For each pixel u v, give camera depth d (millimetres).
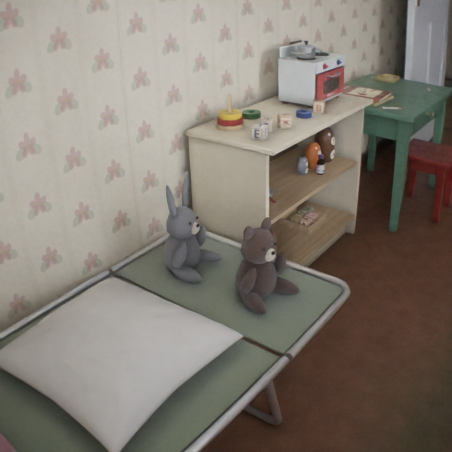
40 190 1266
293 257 1885
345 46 2402
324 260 2036
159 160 1595
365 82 2459
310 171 1969
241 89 1830
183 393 1039
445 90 2349
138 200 1568
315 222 2055
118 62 1353
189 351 1042
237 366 1109
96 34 1264
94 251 1476
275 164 2041
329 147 2009
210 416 981
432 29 2799
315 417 1329
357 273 1944
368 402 1362
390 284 1867
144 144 1523
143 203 1589
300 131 1580
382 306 1752
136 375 956
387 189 2612
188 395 1034
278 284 1325
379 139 3084
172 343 1038
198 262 1478
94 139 1365
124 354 988
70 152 1312
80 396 922
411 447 1202
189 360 1034
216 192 1657
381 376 1450
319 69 1747
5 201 1188
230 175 1590
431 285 1844
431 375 1432
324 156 2024
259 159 1495
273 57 1936
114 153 1438
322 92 1800
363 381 1438
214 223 1719
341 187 2158
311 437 1267
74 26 1202
